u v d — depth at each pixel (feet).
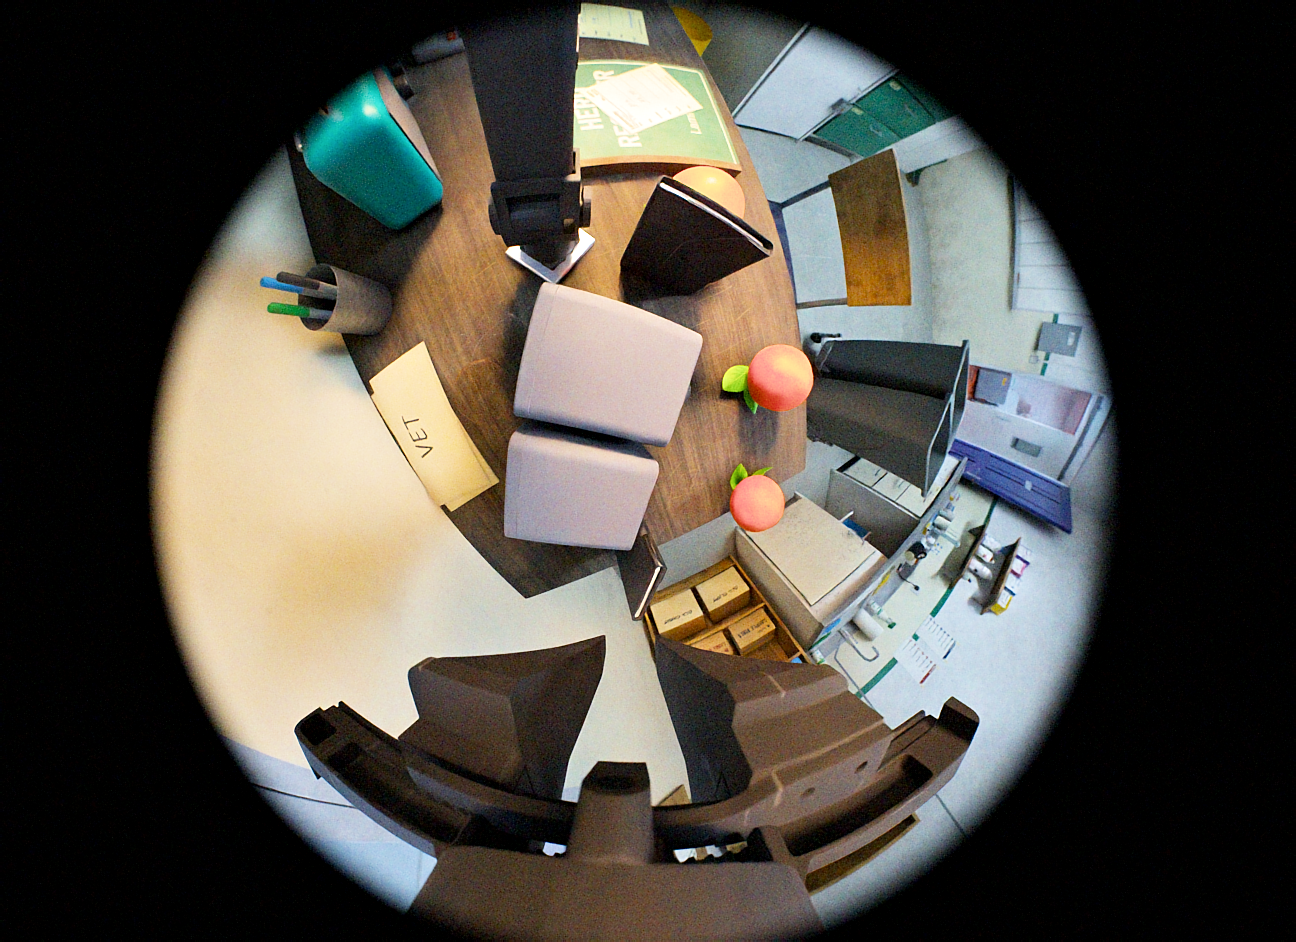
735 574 5.186
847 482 4.898
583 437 0.681
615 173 0.526
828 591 3.056
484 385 0.844
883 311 3.530
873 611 3.293
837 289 3.125
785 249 1.491
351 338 0.532
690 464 1.260
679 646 0.243
